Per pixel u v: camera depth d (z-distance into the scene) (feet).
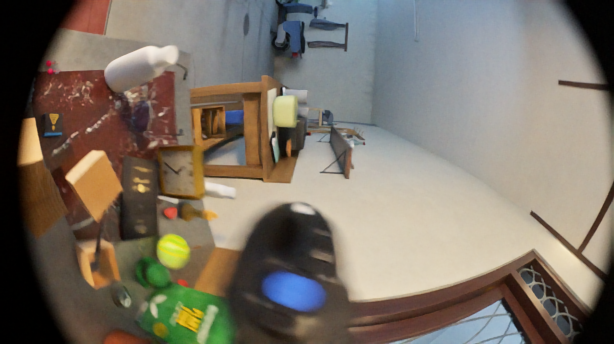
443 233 2.221
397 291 1.438
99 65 0.288
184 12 2.655
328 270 0.283
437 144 6.899
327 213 2.622
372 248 1.992
